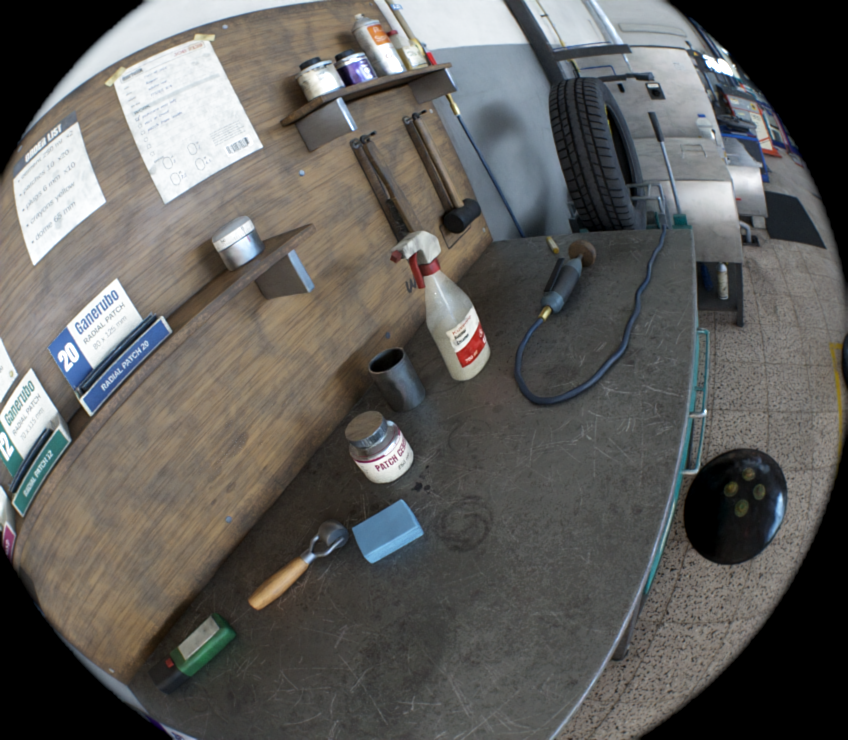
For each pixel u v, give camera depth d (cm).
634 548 38.8
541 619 37.4
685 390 52.0
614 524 42.7
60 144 35.3
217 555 61.3
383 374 72.3
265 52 61.6
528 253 106.6
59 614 32.1
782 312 146.9
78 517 42.6
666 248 81.8
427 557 50.7
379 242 88.0
